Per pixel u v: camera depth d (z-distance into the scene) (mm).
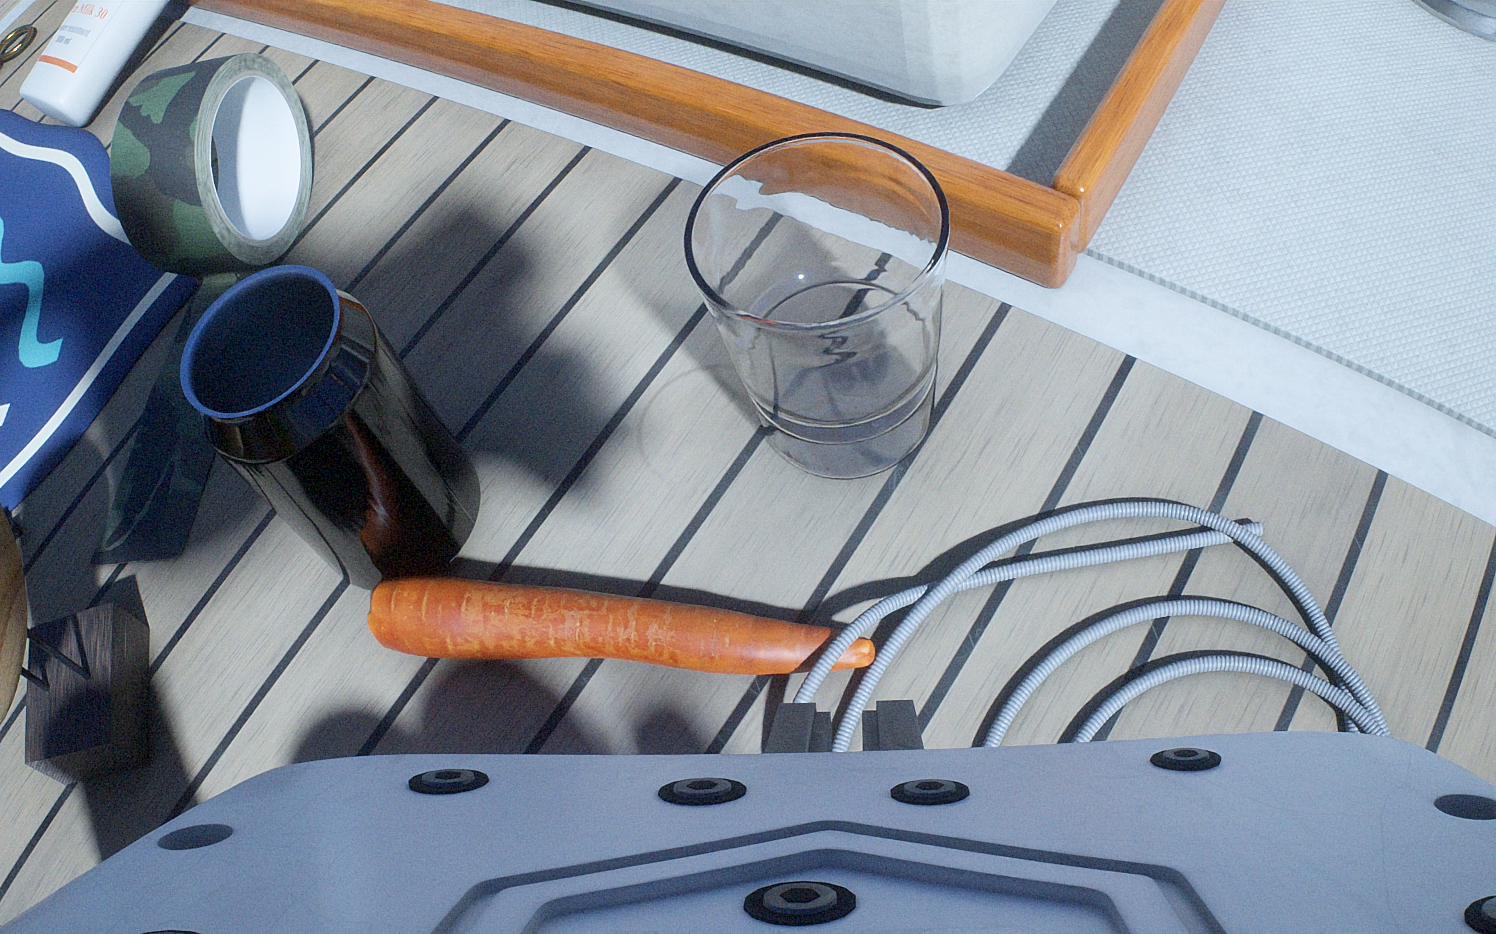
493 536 420
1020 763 79
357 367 334
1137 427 397
